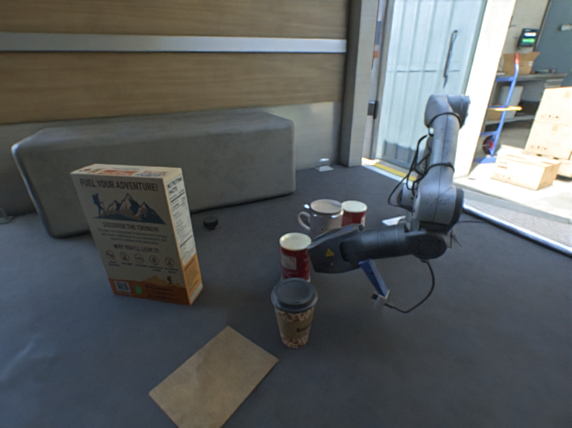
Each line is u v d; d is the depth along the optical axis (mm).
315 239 684
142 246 607
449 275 736
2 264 819
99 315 637
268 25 1211
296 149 1503
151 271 635
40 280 751
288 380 495
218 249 866
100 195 571
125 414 450
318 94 1423
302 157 1536
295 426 430
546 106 2815
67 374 513
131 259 631
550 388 473
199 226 999
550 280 711
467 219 1006
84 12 969
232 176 1076
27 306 667
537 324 591
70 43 977
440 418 436
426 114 582
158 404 461
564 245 807
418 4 2741
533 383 481
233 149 1037
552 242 826
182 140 956
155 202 550
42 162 827
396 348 547
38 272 782
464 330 581
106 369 520
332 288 701
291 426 430
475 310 628
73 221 920
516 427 423
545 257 797
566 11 4950
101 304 668
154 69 1111
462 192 474
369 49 1345
